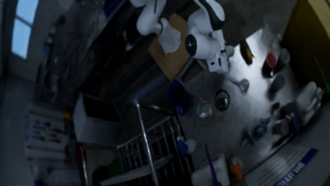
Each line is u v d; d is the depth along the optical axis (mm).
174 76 946
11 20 782
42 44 1705
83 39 2144
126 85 2426
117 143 2273
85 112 1590
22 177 1049
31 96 1971
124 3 1529
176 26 1028
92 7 1914
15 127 1260
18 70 1517
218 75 803
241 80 705
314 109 286
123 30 2481
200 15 458
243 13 1575
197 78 871
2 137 782
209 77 831
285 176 250
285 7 1198
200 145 774
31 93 1988
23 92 1716
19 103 1528
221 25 435
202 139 776
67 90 2198
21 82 1688
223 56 602
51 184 1660
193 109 844
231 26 1645
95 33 1780
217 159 544
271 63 557
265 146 569
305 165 187
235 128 688
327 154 109
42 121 2154
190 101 865
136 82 2307
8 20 711
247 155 617
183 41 967
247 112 668
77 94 3195
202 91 837
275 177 298
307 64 406
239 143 658
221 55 588
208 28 462
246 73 711
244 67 723
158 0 659
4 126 913
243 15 1571
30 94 1948
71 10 1697
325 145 137
